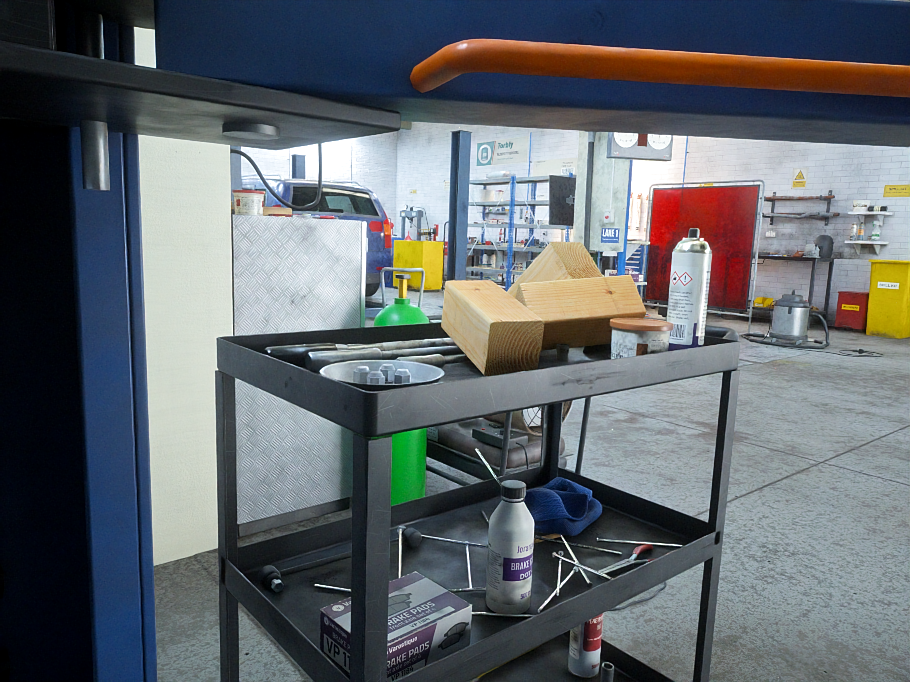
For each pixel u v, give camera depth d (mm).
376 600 733
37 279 728
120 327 578
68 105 431
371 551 719
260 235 2152
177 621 1772
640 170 11247
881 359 6488
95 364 569
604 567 1151
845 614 1925
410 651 843
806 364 6055
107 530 594
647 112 474
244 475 2234
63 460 769
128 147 562
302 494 2384
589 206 8053
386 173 16324
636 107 468
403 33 444
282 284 2223
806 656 1720
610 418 3960
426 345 1186
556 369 866
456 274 8798
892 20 474
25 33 409
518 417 2318
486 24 448
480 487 1402
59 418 761
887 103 483
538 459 2433
